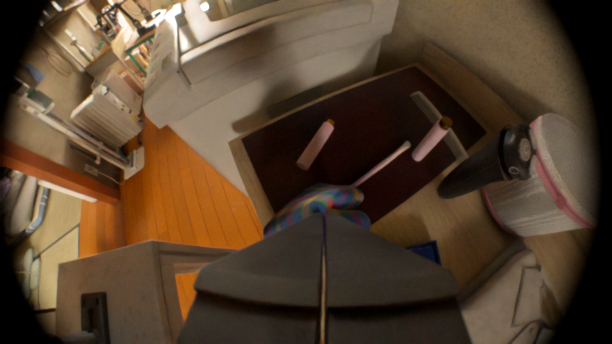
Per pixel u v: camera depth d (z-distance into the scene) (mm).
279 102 389
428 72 370
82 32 1158
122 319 183
